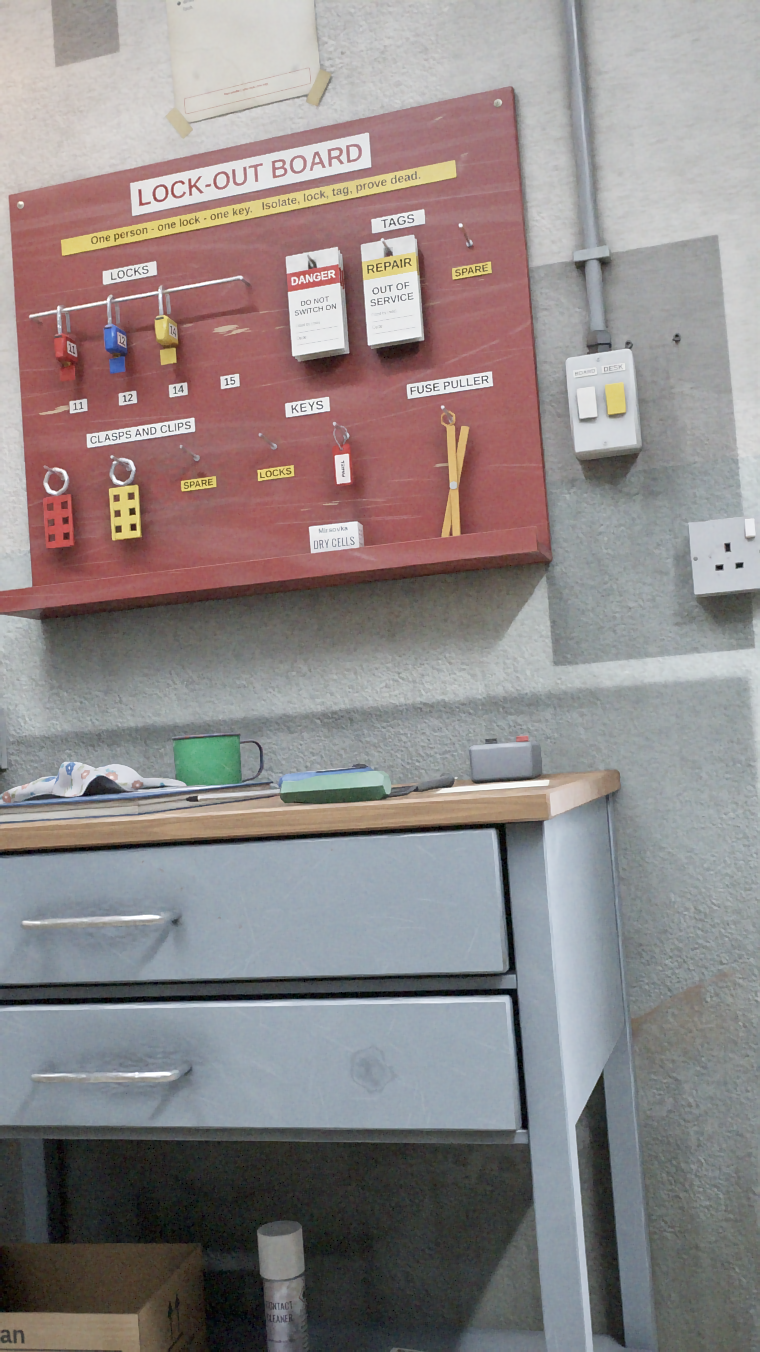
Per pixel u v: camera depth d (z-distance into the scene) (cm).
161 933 120.6
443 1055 112.9
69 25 184.8
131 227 179.5
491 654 165.3
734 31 158.9
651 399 160.5
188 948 119.8
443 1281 164.8
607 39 163.3
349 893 115.6
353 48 172.7
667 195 160.7
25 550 184.5
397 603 168.9
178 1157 175.4
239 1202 172.8
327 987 117.7
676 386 159.7
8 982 125.0
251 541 173.4
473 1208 164.0
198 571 165.1
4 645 185.0
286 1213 170.9
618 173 162.4
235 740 164.5
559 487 163.4
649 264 161.0
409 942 114.0
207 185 176.5
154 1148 176.4
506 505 163.8
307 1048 116.3
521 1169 162.4
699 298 159.2
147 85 181.1
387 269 166.6
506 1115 111.2
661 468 160.0
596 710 161.4
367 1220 167.8
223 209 175.7
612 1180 154.8
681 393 159.5
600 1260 159.4
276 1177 171.4
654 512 160.0
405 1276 166.2
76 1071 118.8
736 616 157.0
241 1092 118.0
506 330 164.4
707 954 156.8
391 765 168.5
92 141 183.3
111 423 179.7
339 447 167.3
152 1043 120.6
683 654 158.6
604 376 158.2
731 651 157.0
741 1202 155.0
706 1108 156.4
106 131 182.7
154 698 178.2
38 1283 162.7
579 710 161.9
